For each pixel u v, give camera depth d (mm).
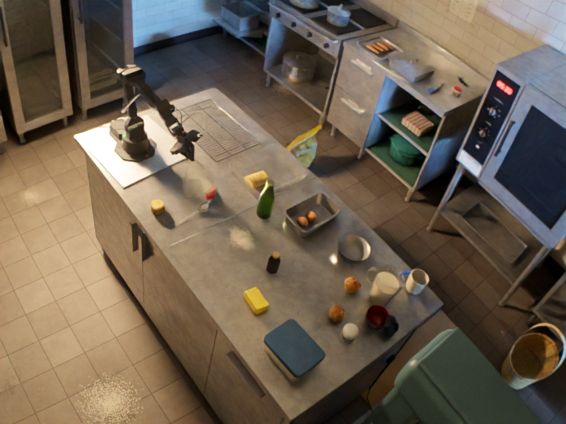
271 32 4155
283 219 2299
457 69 3289
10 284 3165
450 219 3214
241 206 2350
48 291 3133
